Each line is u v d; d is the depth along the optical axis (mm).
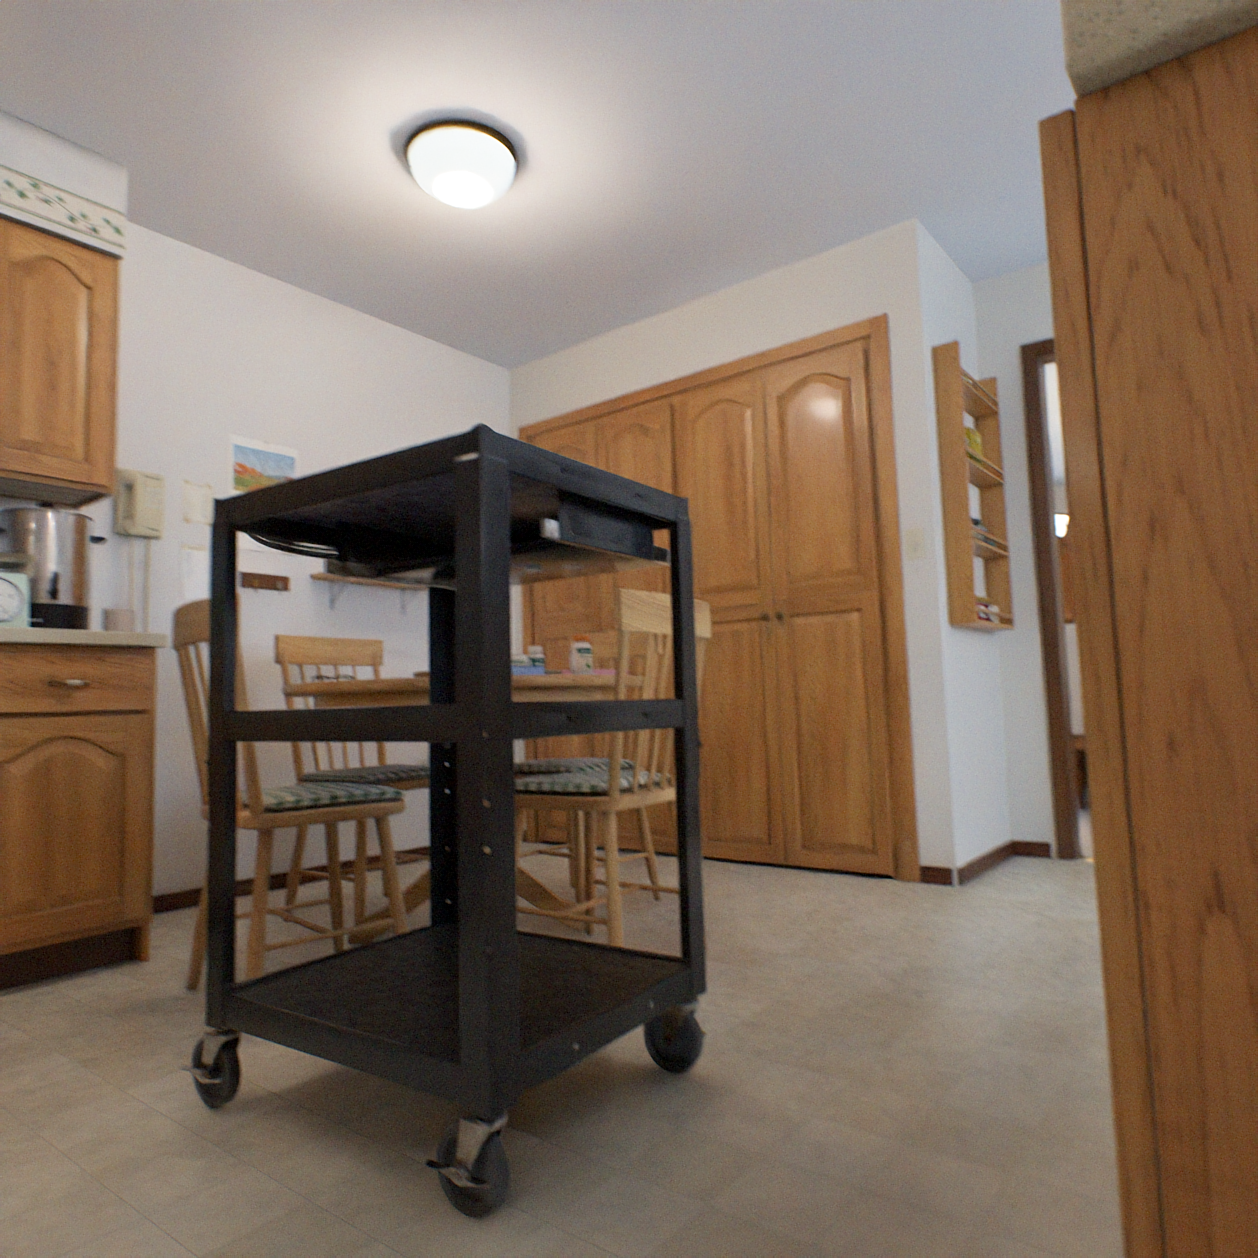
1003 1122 1348
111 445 2692
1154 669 273
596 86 2480
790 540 3459
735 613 3594
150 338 3109
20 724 2169
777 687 3462
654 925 2608
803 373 3453
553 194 2997
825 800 3308
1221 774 261
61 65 2337
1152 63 280
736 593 3596
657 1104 1445
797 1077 1531
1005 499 3633
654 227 3225
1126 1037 275
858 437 3295
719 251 3412
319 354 3653
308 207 3029
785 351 3517
